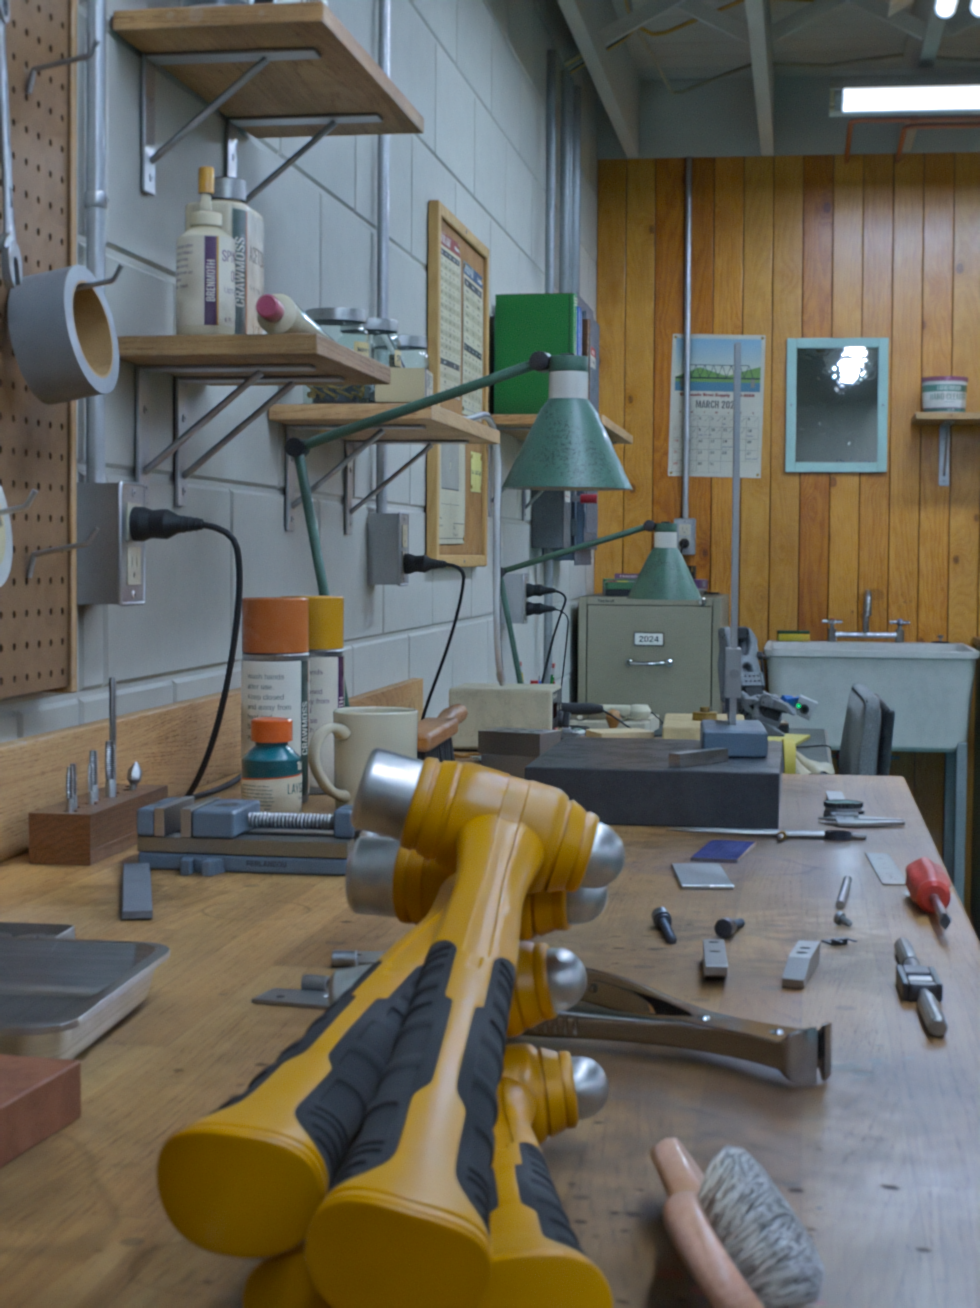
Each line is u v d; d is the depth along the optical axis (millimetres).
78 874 1475
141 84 1878
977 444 5834
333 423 2391
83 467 1758
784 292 5901
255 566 2304
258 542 2315
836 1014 1040
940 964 1169
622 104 5387
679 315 5954
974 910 5759
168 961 1163
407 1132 509
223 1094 877
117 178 1818
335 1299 479
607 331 5991
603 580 5577
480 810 727
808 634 5865
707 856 1567
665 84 5924
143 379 1883
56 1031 881
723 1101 872
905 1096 881
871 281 5859
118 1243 685
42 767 1607
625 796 1766
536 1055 784
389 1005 621
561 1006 786
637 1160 786
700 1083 902
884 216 5843
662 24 5294
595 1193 744
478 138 3810
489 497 3980
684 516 5961
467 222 3702
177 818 1525
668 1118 845
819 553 5924
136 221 1873
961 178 5801
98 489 1706
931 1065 935
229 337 1769
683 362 5958
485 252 3779
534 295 3906
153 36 1808
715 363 5943
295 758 1765
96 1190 742
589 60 4780
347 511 2741
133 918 1291
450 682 3599
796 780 2133
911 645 5792
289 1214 512
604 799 1769
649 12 4620
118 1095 874
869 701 3464
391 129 2205
